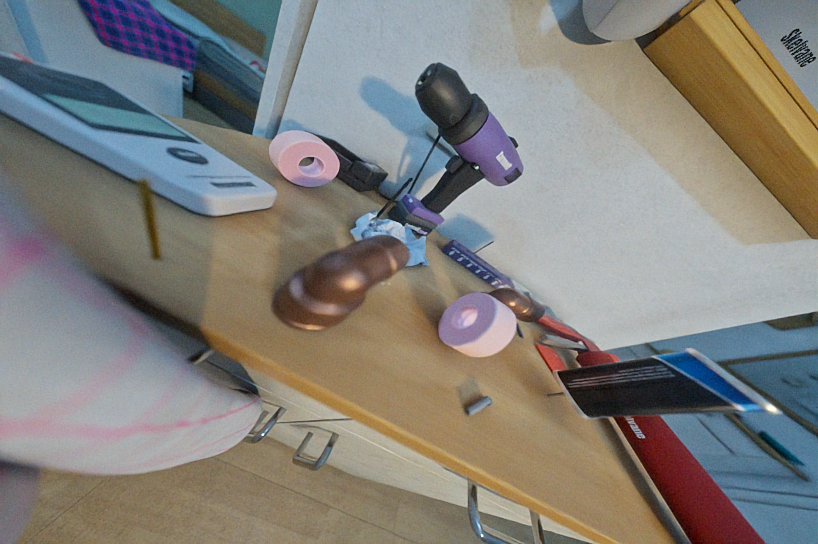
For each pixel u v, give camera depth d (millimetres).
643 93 260
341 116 366
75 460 57
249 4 2218
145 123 131
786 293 350
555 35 251
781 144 227
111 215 100
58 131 104
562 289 459
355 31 295
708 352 1422
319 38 310
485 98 302
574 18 240
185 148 137
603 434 219
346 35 300
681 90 248
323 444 339
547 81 275
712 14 186
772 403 1106
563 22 243
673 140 277
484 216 406
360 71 321
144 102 899
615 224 355
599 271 412
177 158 126
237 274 115
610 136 291
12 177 89
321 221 206
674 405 135
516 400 176
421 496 695
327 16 293
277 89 368
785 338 1248
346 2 280
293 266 142
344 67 323
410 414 113
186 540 419
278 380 106
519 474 125
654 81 252
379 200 369
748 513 919
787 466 870
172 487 452
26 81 103
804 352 1154
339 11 287
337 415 186
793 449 975
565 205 358
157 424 67
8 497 54
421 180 397
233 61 1643
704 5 184
